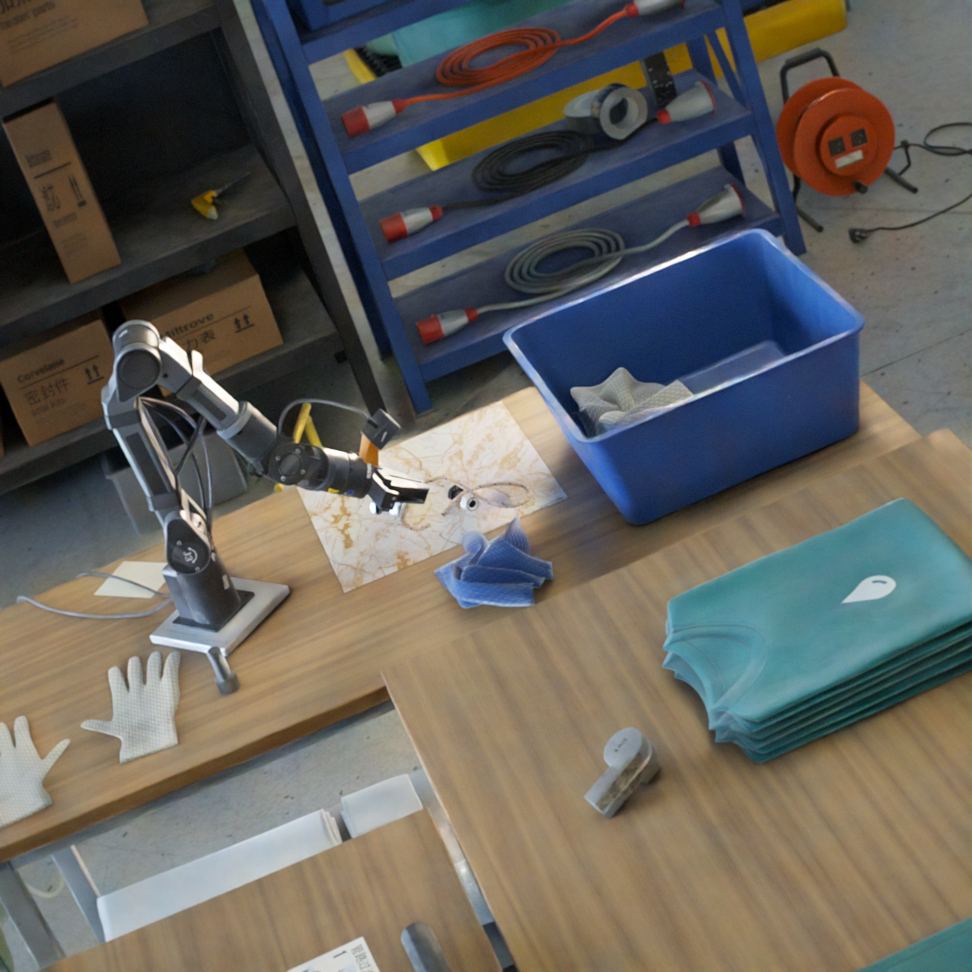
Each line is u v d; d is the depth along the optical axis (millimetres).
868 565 2616
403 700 2780
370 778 4122
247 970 2437
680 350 3319
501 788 2575
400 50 6405
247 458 3042
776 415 3000
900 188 5464
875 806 2352
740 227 5268
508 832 2505
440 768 2641
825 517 2832
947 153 5550
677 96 5335
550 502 3157
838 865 2294
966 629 2474
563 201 5094
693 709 2589
